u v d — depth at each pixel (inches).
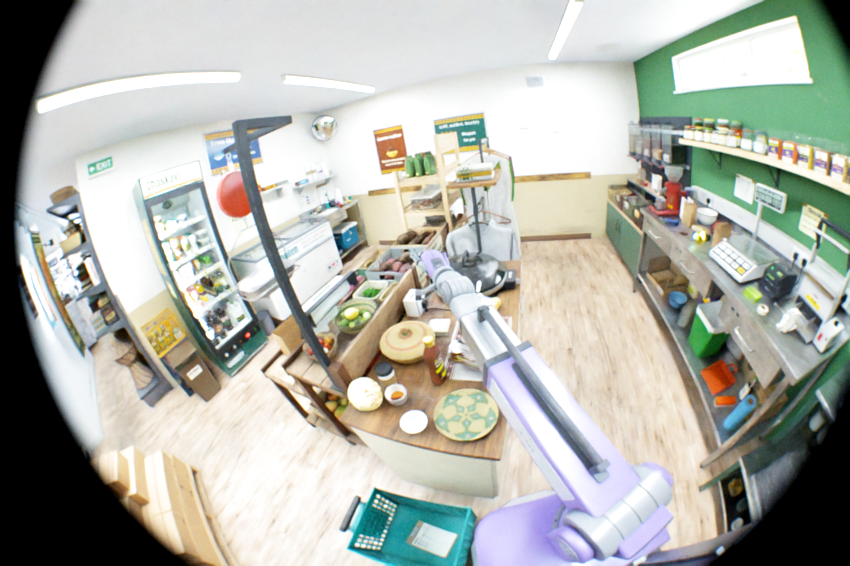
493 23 60.44
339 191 156.22
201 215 63.48
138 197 41.80
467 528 20.06
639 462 28.50
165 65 25.97
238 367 66.04
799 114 15.22
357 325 43.23
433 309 49.39
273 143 117.23
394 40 64.66
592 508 6.12
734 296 26.93
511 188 82.82
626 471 7.37
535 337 76.11
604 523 4.97
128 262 42.90
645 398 43.21
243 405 52.30
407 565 14.03
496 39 74.49
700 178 61.84
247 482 27.87
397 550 19.34
